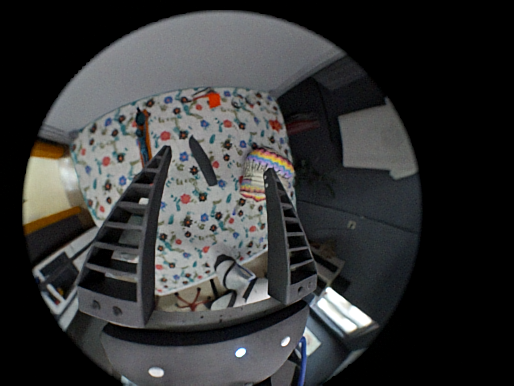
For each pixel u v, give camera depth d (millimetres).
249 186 481
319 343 895
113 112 257
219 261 480
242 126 475
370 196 552
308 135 988
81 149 241
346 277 885
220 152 480
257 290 302
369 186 542
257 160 413
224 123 445
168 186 445
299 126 768
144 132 320
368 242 615
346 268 896
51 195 503
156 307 1195
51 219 357
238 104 433
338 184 875
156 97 308
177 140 405
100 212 352
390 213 373
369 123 290
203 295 1736
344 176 777
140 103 293
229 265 446
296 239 67
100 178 320
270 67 250
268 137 536
